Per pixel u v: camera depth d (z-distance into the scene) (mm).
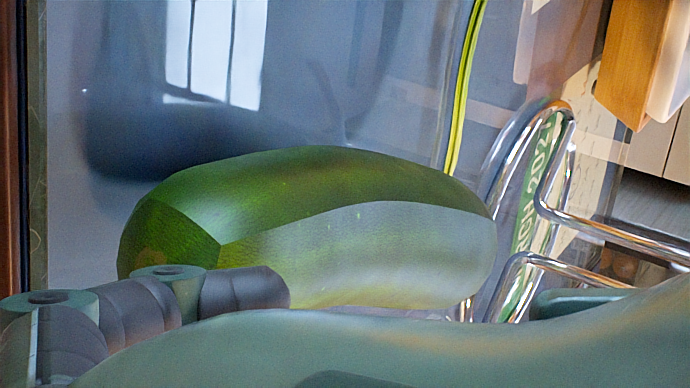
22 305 129
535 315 77
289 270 211
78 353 108
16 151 198
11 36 188
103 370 85
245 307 152
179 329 84
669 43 535
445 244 275
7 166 197
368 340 72
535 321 71
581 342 63
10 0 185
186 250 195
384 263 253
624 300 67
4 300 132
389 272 258
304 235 216
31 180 198
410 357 69
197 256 195
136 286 143
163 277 149
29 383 97
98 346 117
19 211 204
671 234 1867
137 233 202
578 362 61
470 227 285
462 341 69
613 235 502
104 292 139
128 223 206
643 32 538
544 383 62
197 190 203
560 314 77
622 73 557
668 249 490
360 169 250
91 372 86
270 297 154
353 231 235
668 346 58
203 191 202
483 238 292
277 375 72
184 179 207
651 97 554
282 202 213
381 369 69
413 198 262
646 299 64
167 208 200
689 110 1934
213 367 76
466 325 73
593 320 65
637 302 64
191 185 205
